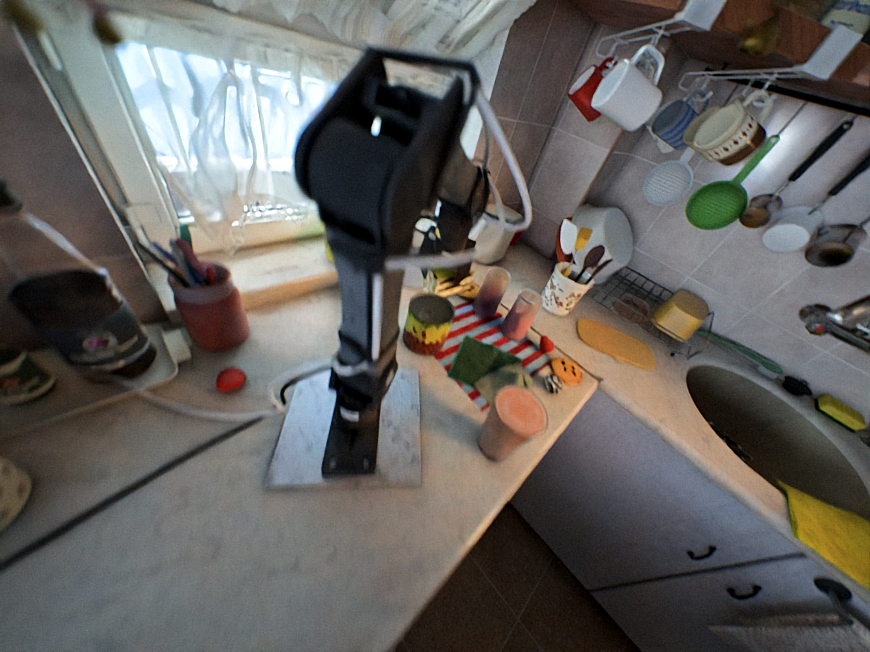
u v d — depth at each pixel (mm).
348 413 420
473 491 457
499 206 358
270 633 306
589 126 908
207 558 333
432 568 377
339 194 200
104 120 415
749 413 943
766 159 811
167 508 354
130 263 454
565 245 741
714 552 707
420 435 500
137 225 502
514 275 983
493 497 458
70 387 416
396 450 461
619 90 522
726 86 815
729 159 604
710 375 946
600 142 903
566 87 898
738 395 950
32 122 322
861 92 629
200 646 289
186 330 528
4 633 268
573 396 656
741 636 676
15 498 311
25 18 125
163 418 420
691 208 896
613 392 709
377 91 218
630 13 643
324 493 405
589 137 918
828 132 730
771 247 809
